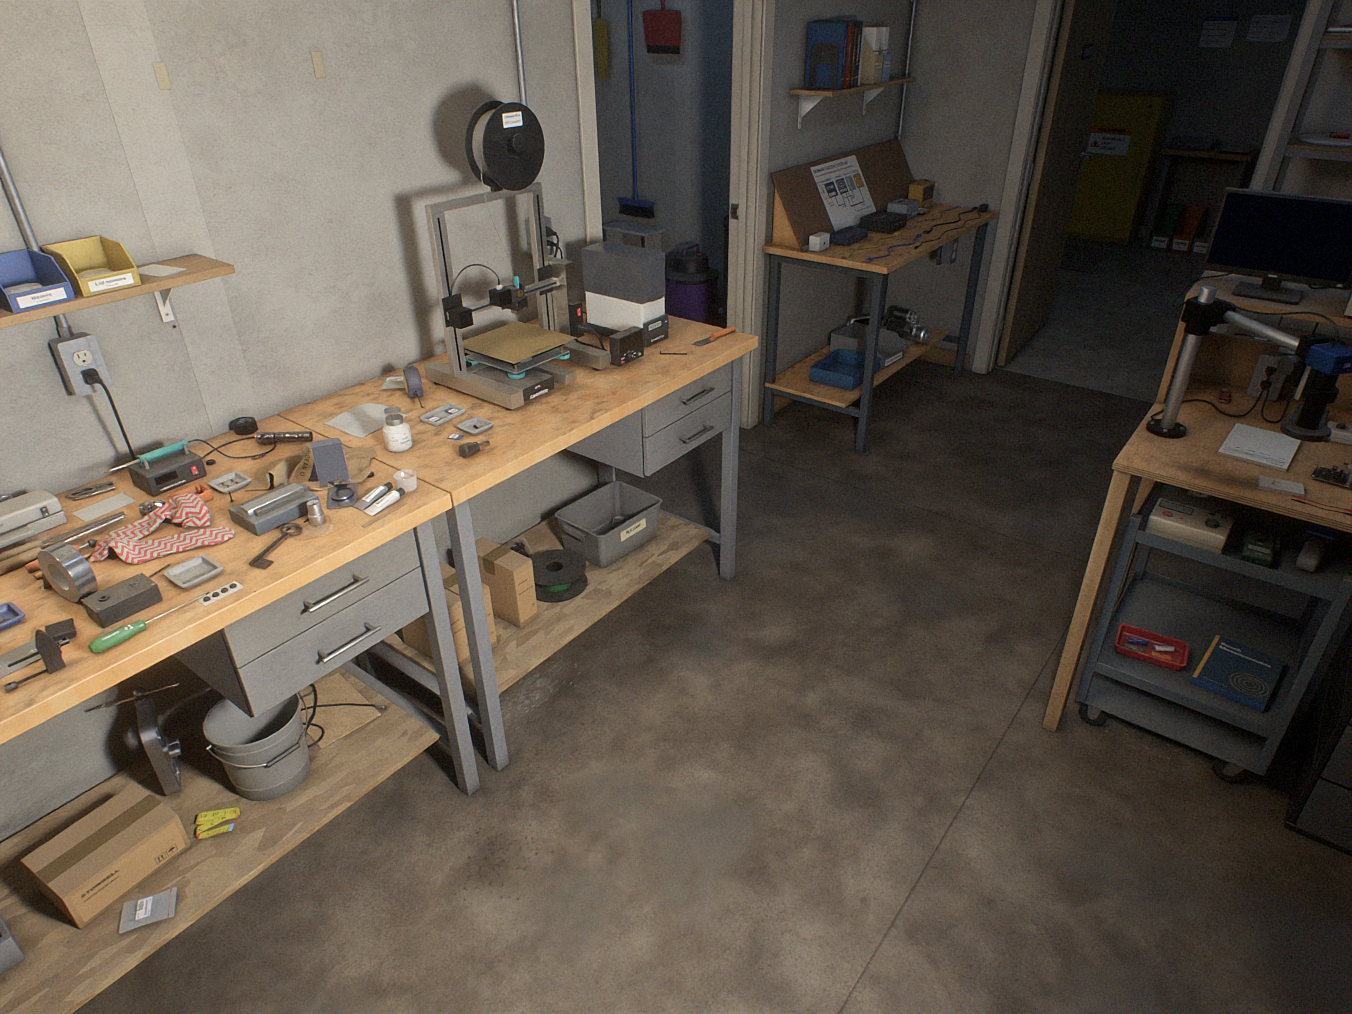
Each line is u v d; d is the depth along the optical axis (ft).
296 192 6.752
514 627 8.472
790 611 9.610
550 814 7.262
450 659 6.716
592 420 7.013
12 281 5.436
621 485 10.027
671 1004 5.891
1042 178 14.142
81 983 5.448
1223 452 6.661
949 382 15.170
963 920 6.405
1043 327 17.591
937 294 15.428
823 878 6.717
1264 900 6.525
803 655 8.972
